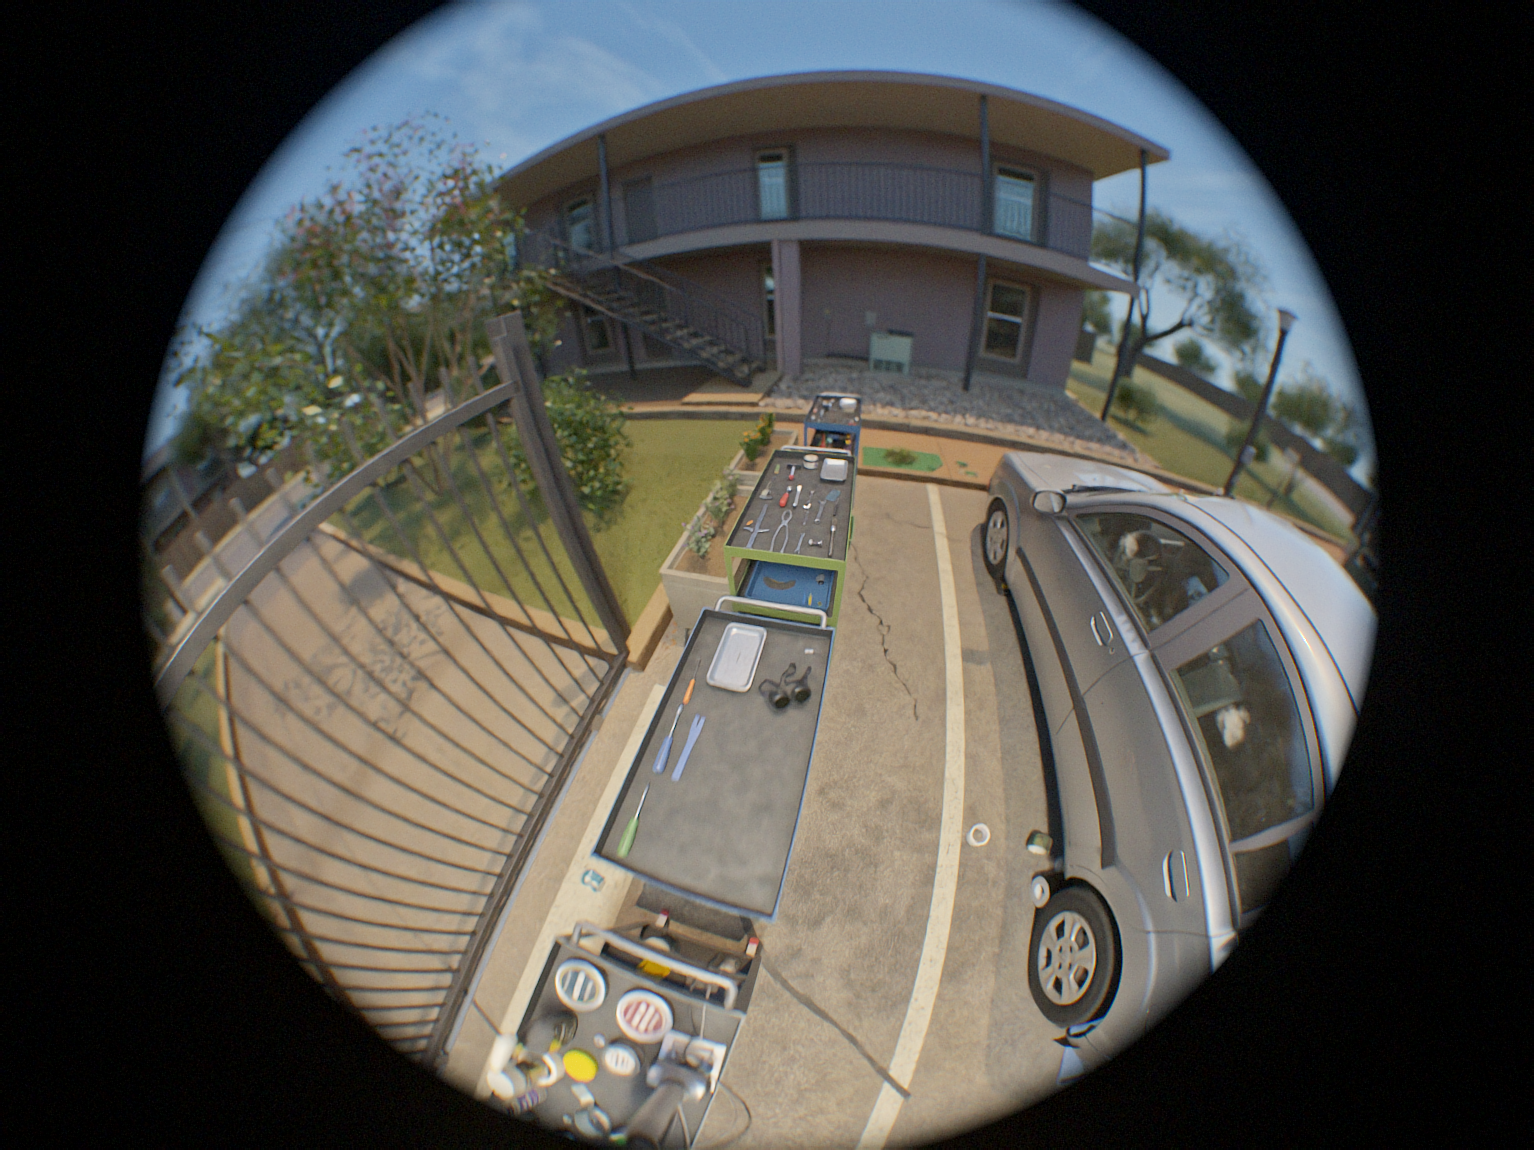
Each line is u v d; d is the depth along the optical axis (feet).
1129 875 1.448
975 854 3.574
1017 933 2.429
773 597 5.875
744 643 3.887
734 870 2.141
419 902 2.490
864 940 2.904
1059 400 18.550
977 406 15.833
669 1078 0.582
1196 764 1.415
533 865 3.607
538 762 5.026
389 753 4.517
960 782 4.520
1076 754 3.211
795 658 3.741
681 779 2.765
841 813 4.440
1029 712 5.200
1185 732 1.690
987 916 2.784
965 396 17.282
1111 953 1.027
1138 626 2.795
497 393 3.079
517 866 3.278
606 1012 1.100
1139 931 0.903
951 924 2.839
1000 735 4.996
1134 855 1.543
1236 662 2.775
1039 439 12.936
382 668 6.169
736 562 6.504
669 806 2.567
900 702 5.811
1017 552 6.246
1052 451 12.486
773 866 2.159
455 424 2.666
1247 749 1.456
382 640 6.885
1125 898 1.305
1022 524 6.181
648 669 6.650
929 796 4.444
